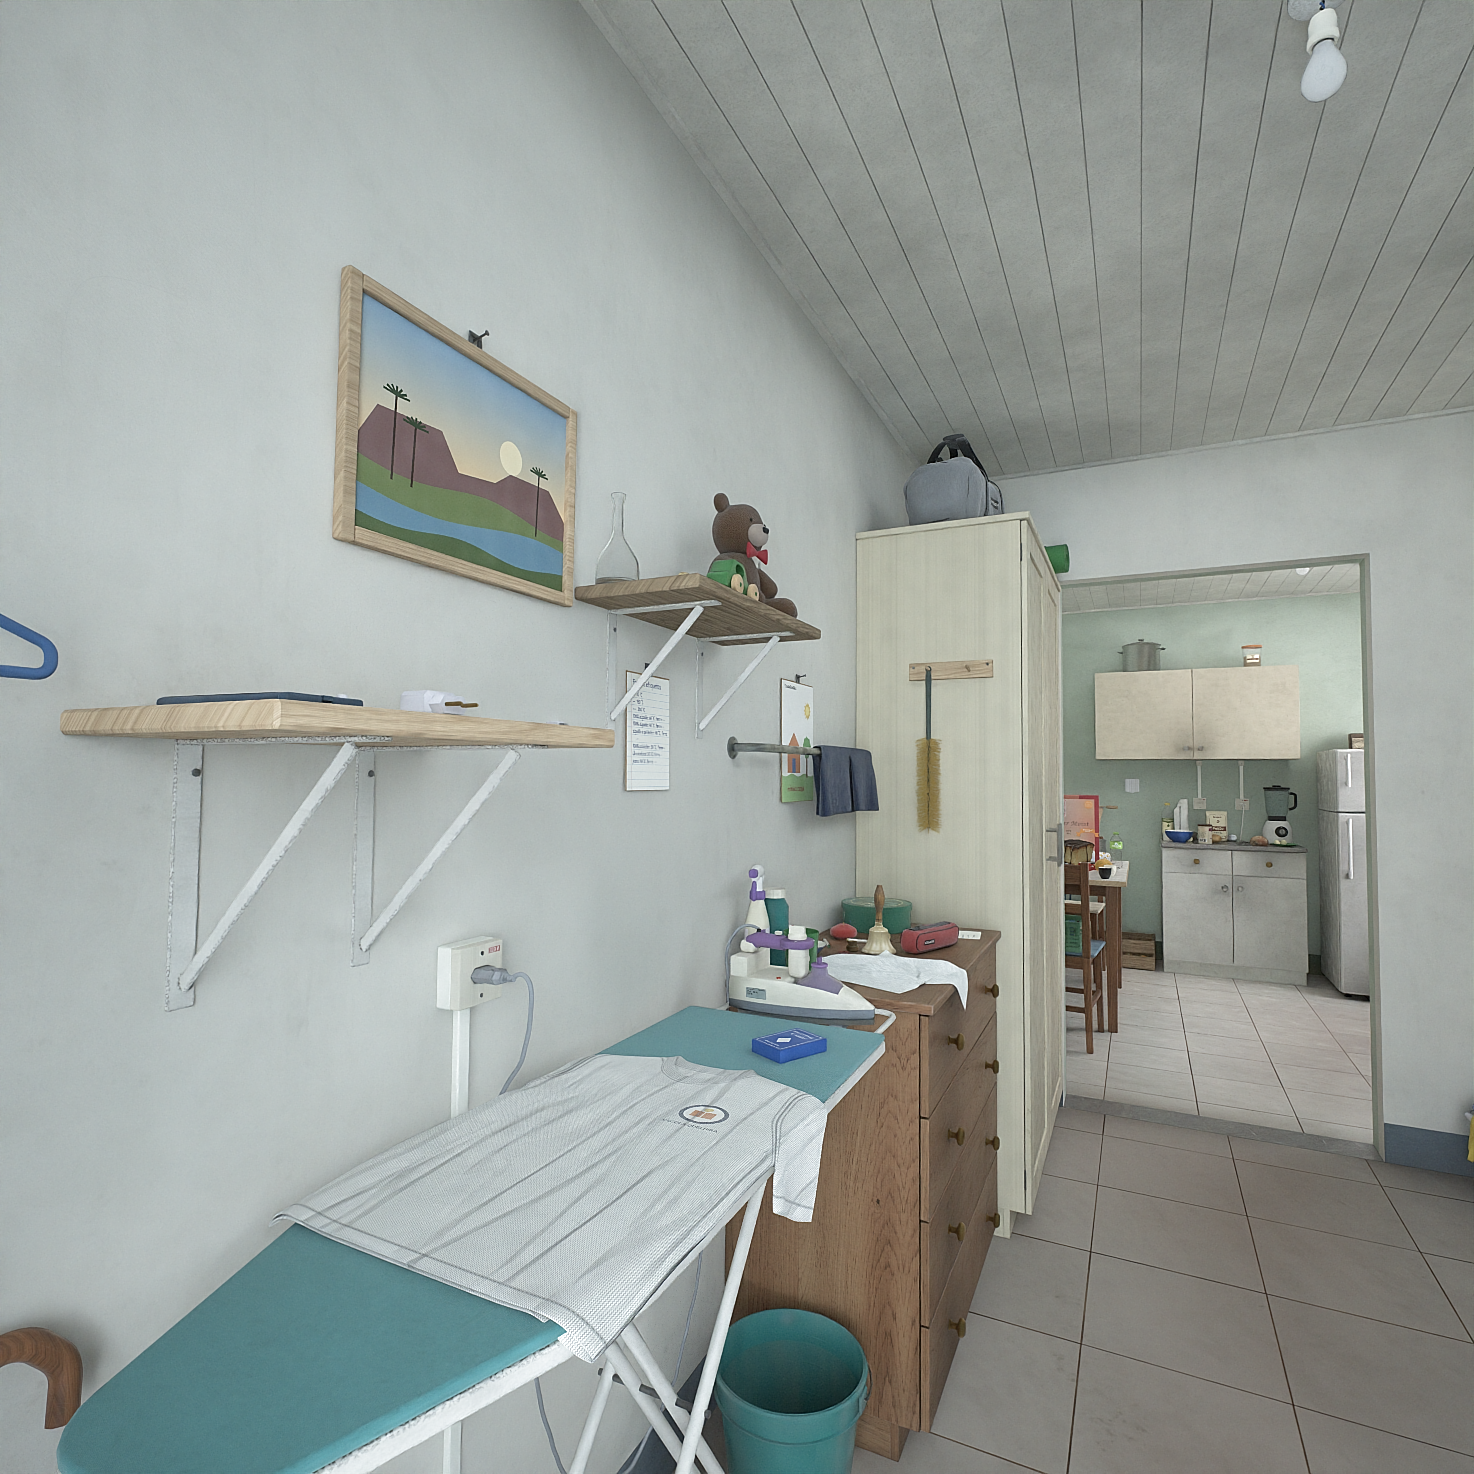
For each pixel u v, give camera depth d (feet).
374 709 2.005
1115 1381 5.661
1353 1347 6.019
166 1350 1.925
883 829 8.047
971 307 7.055
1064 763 19.863
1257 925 16.797
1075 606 19.302
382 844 3.079
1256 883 16.835
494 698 3.623
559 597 3.955
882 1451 5.021
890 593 8.114
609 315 4.450
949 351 7.766
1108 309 7.051
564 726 2.667
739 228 5.931
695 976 5.223
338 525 2.881
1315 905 17.550
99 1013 2.238
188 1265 2.438
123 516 2.305
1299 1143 9.382
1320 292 6.780
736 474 5.841
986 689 7.670
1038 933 8.275
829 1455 4.342
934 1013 4.974
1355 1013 14.622
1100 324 7.304
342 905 2.922
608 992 4.370
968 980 6.156
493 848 3.607
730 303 5.785
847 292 6.834
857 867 8.147
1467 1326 6.261
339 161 2.945
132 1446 1.652
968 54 4.569
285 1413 1.739
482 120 3.596
